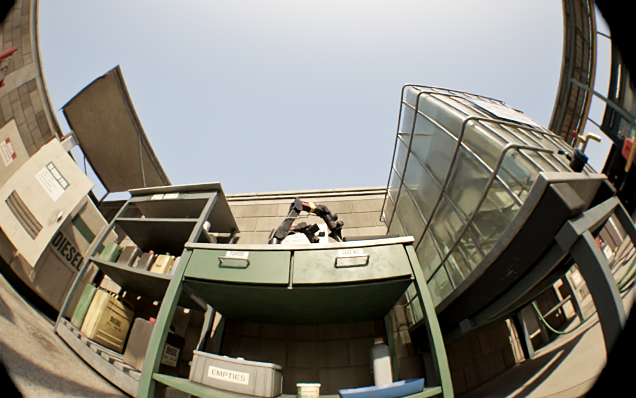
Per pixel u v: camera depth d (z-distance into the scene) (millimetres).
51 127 1413
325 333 1161
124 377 438
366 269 786
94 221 1415
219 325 1126
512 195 380
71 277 979
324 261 838
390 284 757
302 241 1803
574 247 158
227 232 1894
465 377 691
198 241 1423
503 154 401
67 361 258
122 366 480
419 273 742
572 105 1767
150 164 2434
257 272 815
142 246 1565
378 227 1855
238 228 1849
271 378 615
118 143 2147
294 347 1098
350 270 791
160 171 2511
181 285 794
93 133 1969
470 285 538
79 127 1847
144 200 1522
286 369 979
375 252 846
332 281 760
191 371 597
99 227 1479
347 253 858
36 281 543
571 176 236
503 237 403
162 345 557
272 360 1028
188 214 1754
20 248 406
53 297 687
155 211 1753
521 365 460
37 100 979
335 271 795
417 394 381
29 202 579
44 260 695
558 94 1741
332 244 895
